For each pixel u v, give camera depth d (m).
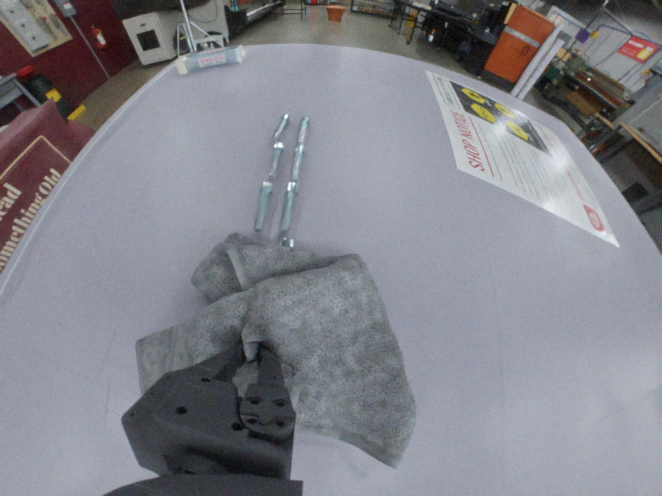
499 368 0.152
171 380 0.071
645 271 0.219
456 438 0.125
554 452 0.106
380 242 0.206
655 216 1.302
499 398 0.139
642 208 1.452
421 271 0.195
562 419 0.120
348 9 6.366
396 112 0.315
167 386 0.066
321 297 0.138
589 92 2.395
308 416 0.119
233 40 3.123
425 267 0.197
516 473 0.102
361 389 0.128
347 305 0.147
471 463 0.112
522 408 0.131
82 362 0.125
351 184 0.234
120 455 0.096
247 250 0.158
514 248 0.215
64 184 0.223
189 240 0.195
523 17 1.833
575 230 0.244
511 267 0.202
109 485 0.083
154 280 0.174
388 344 0.139
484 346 0.163
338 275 0.144
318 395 0.125
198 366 0.095
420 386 0.149
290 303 0.133
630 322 0.168
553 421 0.121
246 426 0.054
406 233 0.212
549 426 0.119
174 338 0.139
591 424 0.113
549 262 0.209
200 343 0.123
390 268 0.195
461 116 0.343
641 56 2.859
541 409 0.128
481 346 0.163
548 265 0.207
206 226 0.203
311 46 0.475
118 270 0.173
